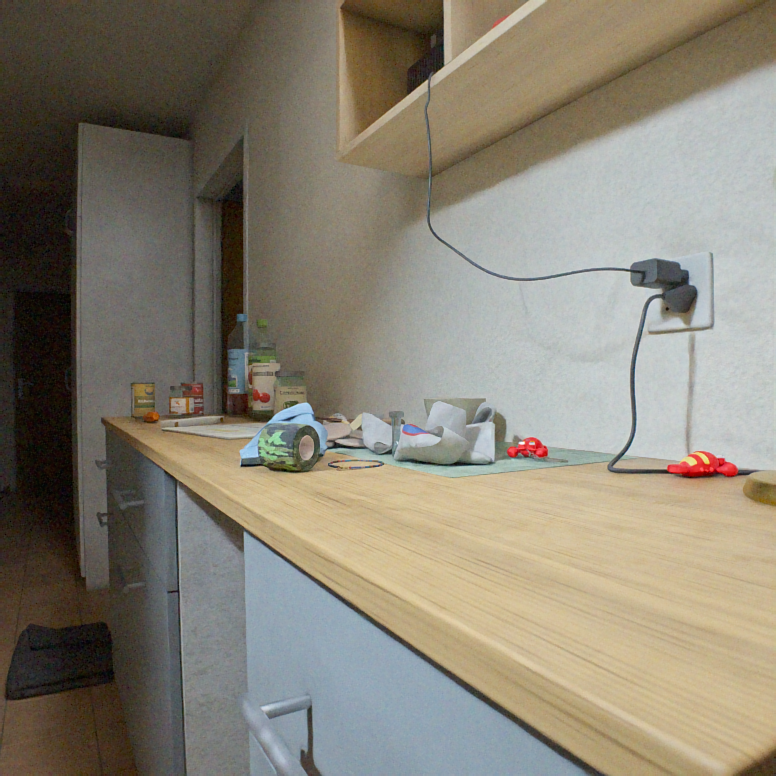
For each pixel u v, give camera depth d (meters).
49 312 5.812
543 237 0.894
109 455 1.769
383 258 1.323
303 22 1.732
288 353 1.852
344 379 1.503
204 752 0.904
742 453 0.633
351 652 0.331
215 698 0.913
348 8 1.052
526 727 0.207
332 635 0.353
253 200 2.161
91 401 2.851
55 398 5.846
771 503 0.429
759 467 0.617
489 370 1.009
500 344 0.984
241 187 3.220
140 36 2.326
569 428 0.854
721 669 0.181
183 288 3.064
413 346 1.219
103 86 2.717
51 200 4.378
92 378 2.852
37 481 5.766
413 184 1.211
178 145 3.042
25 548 3.587
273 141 1.966
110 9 2.139
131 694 1.404
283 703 0.376
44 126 3.115
